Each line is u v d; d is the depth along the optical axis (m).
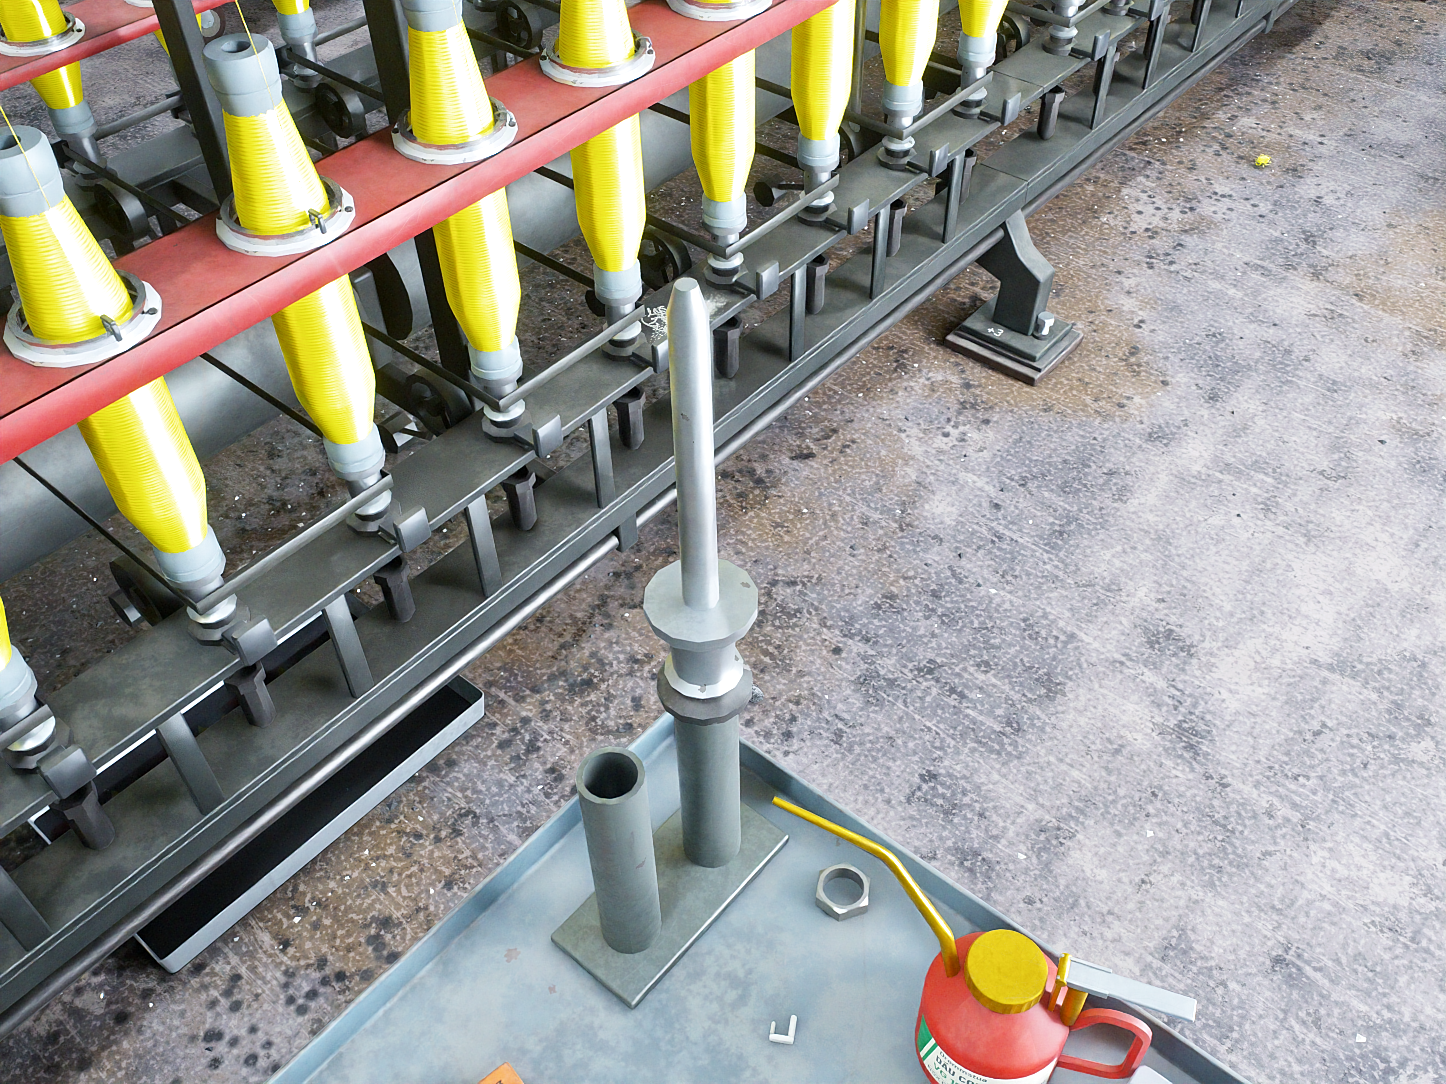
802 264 1.515
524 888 0.826
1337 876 1.412
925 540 1.784
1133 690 1.596
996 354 2.045
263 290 0.936
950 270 1.876
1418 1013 1.303
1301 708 1.572
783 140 2.574
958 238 1.805
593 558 1.487
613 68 1.130
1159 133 2.564
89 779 1.005
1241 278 2.209
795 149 2.547
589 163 1.206
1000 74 1.825
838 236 1.549
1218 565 1.741
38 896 1.107
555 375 1.298
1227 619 1.673
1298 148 2.512
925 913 0.664
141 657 1.103
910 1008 0.765
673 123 1.771
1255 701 1.580
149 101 2.743
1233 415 1.958
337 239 0.967
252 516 1.844
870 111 2.651
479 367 1.228
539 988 0.778
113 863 1.128
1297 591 1.705
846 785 1.507
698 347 0.546
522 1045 0.754
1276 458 1.888
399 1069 0.746
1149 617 1.678
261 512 1.850
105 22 1.554
